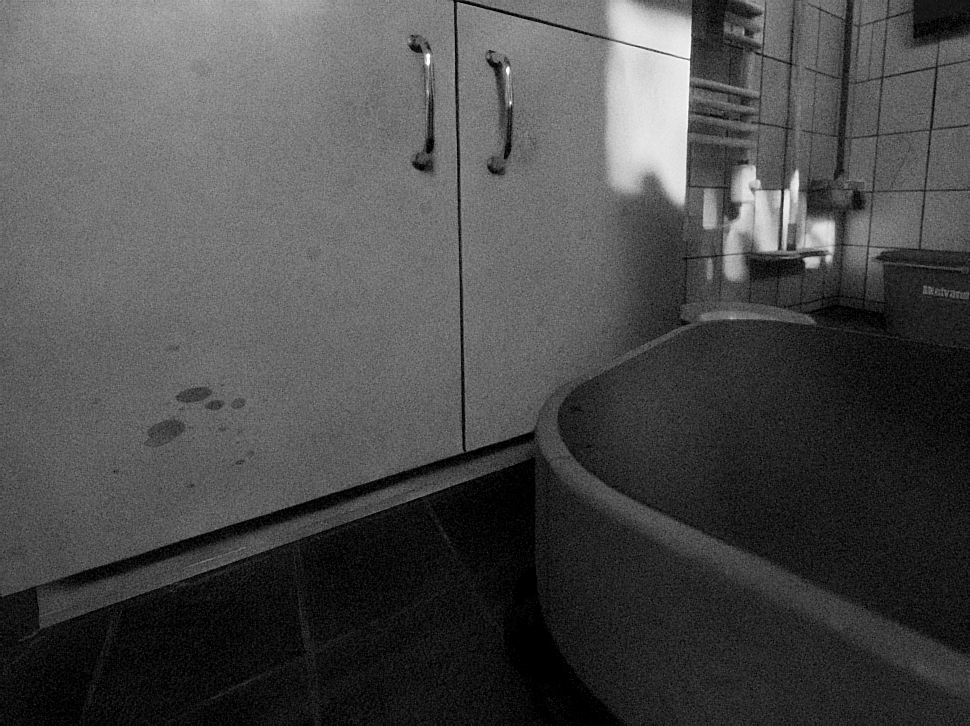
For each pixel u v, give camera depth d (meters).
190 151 0.405
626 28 0.657
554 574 0.252
